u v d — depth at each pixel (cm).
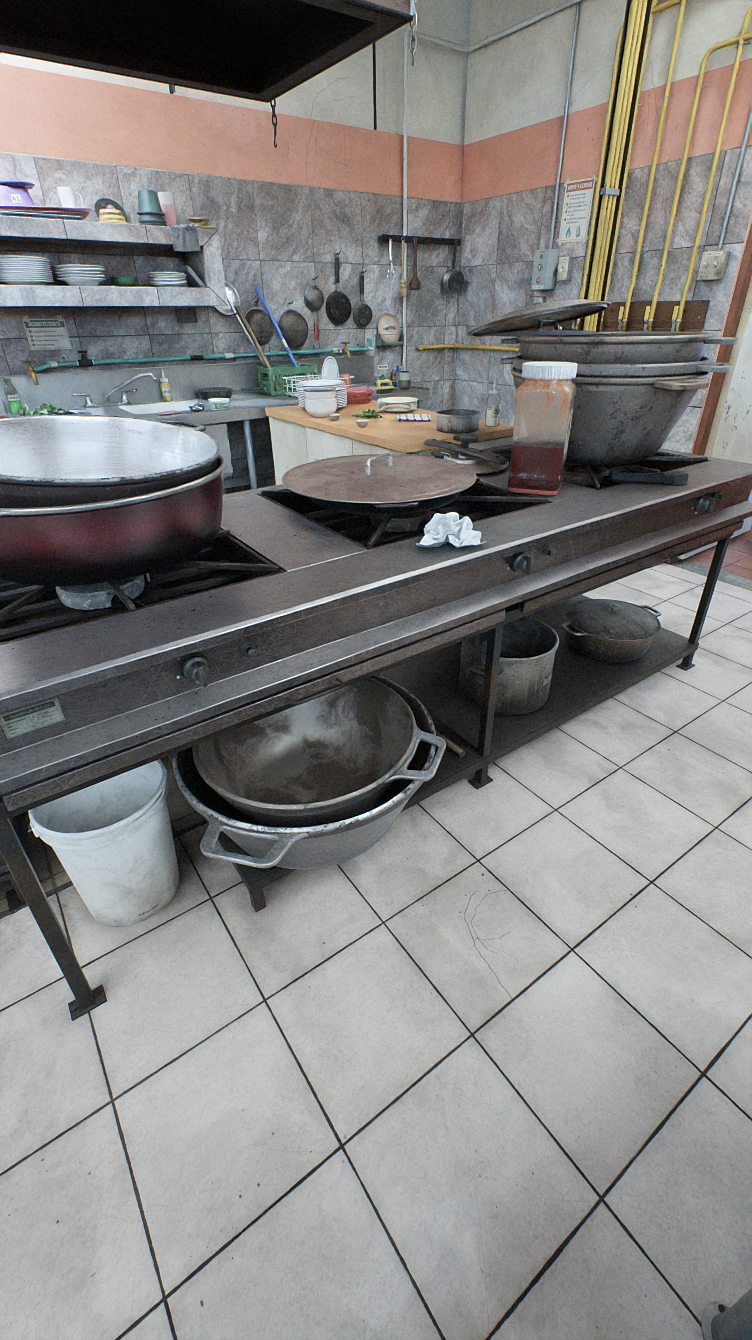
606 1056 121.8
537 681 197.9
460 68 363.3
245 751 165.1
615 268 324.4
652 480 185.9
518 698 199.0
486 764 186.9
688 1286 93.5
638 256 309.4
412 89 352.1
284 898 155.0
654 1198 102.6
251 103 308.9
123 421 149.1
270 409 302.0
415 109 357.7
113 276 300.0
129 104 277.4
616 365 175.7
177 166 297.5
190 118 292.7
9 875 145.9
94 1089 117.6
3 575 114.7
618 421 187.0
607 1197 102.8
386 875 161.0
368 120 345.0
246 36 179.9
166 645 100.4
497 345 405.5
